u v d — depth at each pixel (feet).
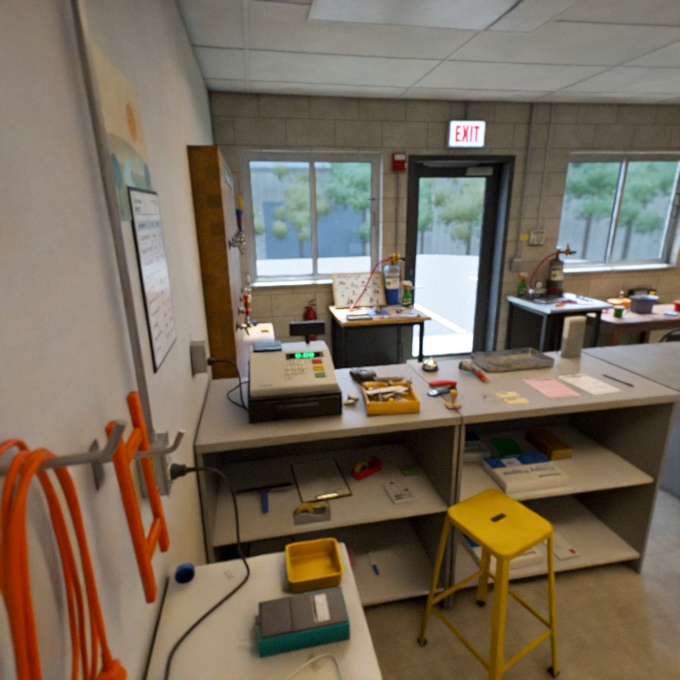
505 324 14.540
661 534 7.875
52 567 1.673
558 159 13.292
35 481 1.587
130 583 2.541
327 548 3.529
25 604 1.125
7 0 1.671
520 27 7.465
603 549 7.052
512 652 5.814
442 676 5.526
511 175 13.114
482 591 6.434
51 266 1.822
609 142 13.463
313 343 6.373
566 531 7.436
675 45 8.622
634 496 6.957
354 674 2.636
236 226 11.997
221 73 9.634
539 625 6.180
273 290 12.690
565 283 14.549
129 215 2.992
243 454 7.112
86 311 2.149
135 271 3.072
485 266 14.354
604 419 7.426
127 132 3.117
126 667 2.409
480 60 9.055
